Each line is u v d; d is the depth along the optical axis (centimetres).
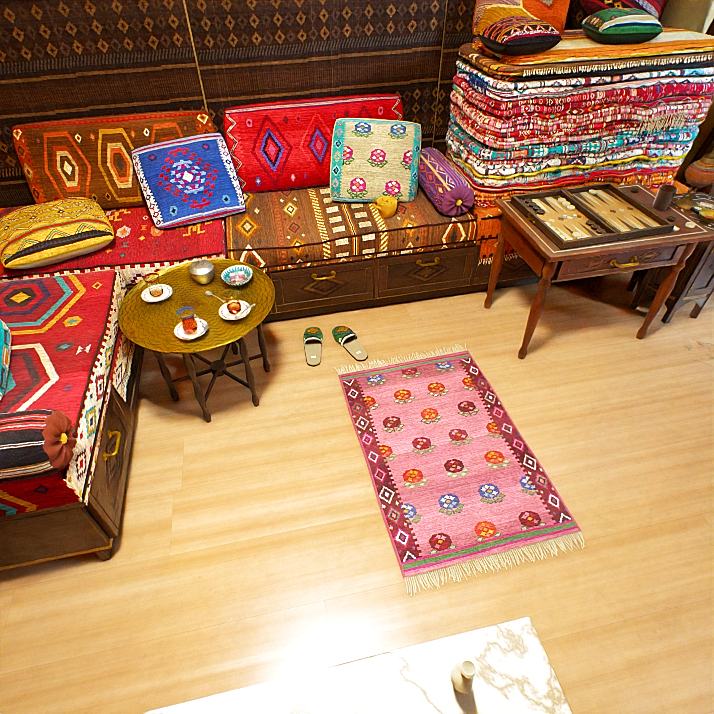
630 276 261.3
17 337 165.9
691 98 208.8
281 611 141.7
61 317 174.8
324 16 209.0
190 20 200.2
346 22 212.2
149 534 159.5
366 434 186.9
